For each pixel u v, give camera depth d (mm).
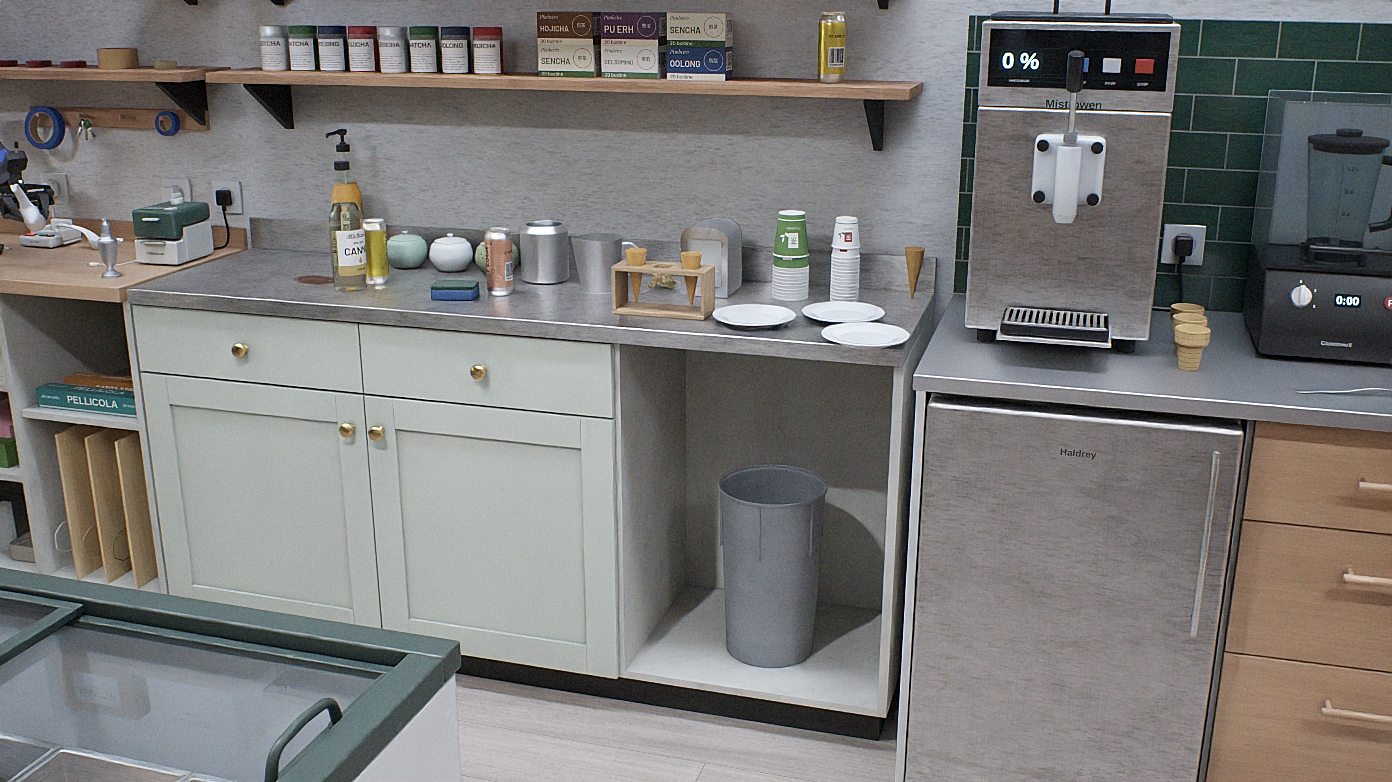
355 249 2901
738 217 3028
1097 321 2431
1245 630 2338
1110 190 2374
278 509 3043
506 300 2860
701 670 2911
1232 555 2326
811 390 3082
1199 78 2664
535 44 3050
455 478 2879
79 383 3301
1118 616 2352
